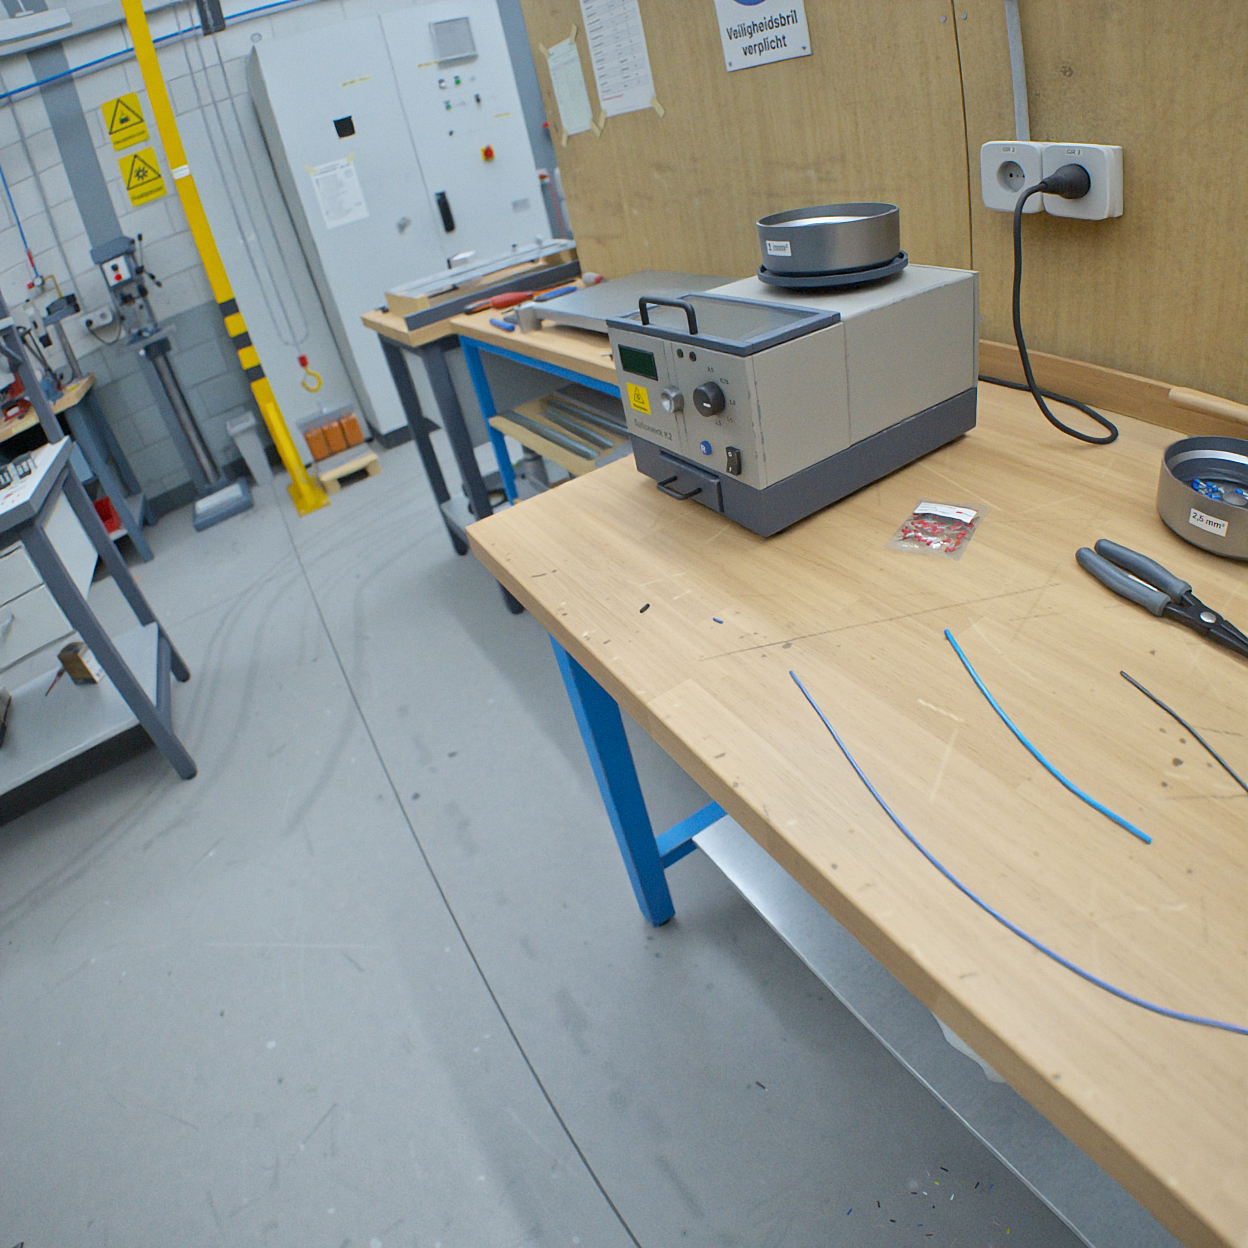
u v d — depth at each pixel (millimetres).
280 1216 902
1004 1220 740
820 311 621
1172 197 610
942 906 359
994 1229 735
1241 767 368
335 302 3297
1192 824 351
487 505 2024
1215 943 292
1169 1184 216
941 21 725
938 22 729
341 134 3388
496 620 2218
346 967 1311
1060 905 339
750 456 636
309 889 1489
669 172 1336
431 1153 987
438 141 3204
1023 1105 722
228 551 3135
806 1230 803
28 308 2581
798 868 421
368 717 1951
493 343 1508
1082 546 582
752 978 1157
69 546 1759
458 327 1671
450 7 2927
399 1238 869
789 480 659
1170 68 537
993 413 826
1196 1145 223
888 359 663
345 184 3085
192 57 2898
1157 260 662
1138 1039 269
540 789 1617
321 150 2963
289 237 3468
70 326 3162
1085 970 307
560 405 1787
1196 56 511
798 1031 1062
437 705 1936
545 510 842
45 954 1405
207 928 1434
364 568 2693
